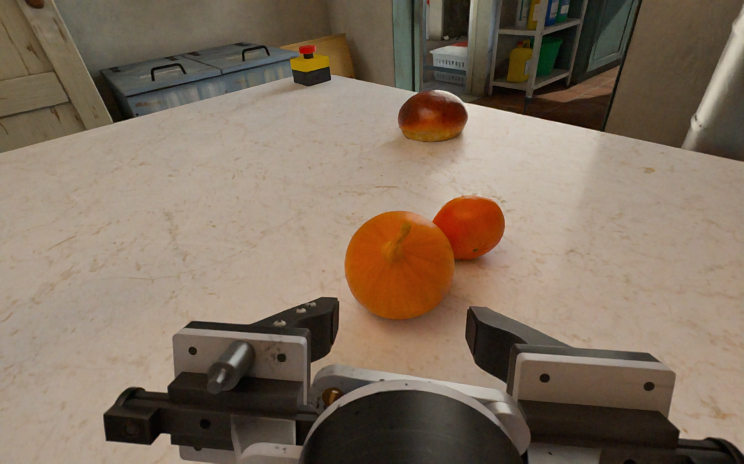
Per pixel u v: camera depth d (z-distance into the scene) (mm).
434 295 239
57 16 916
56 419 232
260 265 339
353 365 244
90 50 1419
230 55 1431
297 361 114
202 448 122
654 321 251
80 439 220
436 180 439
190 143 623
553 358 108
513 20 2896
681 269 287
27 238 417
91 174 552
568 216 357
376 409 78
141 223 421
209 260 352
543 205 376
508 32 2722
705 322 246
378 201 412
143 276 342
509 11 2824
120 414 106
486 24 2764
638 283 279
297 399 108
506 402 91
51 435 224
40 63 936
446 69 3339
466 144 516
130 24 1461
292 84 898
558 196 387
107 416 106
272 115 709
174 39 1572
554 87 3092
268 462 90
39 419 233
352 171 480
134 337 282
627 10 3013
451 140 532
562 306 268
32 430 228
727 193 364
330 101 749
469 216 281
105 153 621
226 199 449
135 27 1474
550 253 316
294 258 343
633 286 278
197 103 834
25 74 928
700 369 220
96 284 338
